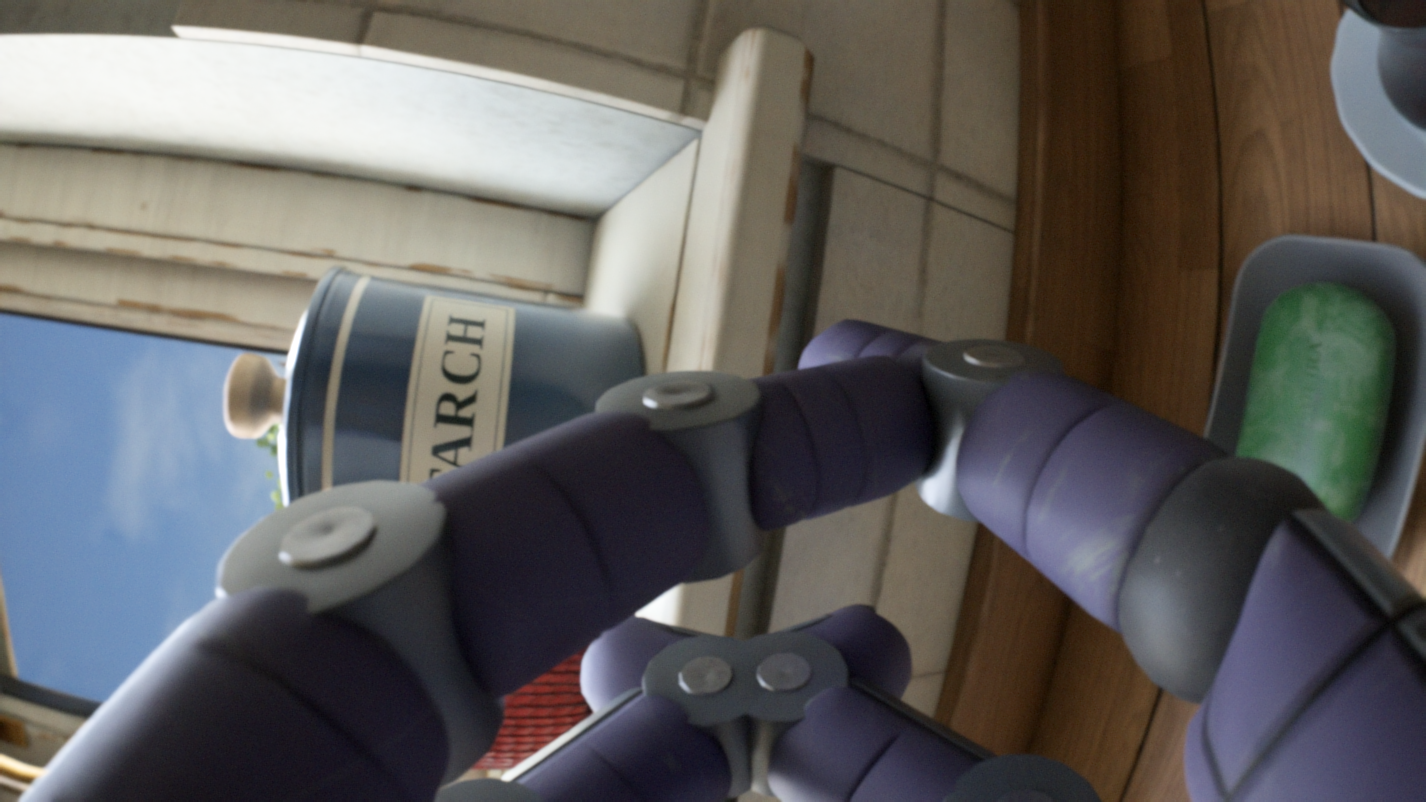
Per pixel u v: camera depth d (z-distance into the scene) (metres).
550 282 0.339
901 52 0.222
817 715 0.079
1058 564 0.057
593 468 0.058
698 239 0.185
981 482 0.068
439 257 0.313
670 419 0.067
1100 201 0.260
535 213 0.332
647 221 0.241
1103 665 0.247
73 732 0.236
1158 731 0.212
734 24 0.193
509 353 0.194
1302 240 0.167
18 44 0.103
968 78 0.237
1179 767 0.197
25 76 0.126
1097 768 0.234
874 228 0.220
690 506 0.062
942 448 0.078
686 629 0.102
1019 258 0.249
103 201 0.227
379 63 0.159
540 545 0.051
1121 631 0.053
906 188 0.226
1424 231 0.133
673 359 0.191
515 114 0.199
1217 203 0.221
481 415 0.184
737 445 0.067
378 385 0.172
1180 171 0.238
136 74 0.146
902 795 0.066
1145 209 0.257
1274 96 0.190
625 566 0.056
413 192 0.304
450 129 0.217
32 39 0.104
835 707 0.080
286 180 0.274
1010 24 0.247
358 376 0.170
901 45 0.222
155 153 0.240
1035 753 0.269
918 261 0.229
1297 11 0.173
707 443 0.065
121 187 0.232
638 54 0.181
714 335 0.172
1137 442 0.053
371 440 0.171
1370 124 0.144
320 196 0.283
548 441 0.061
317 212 0.283
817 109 0.208
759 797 0.218
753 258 0.173
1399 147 0.135
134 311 0.261
